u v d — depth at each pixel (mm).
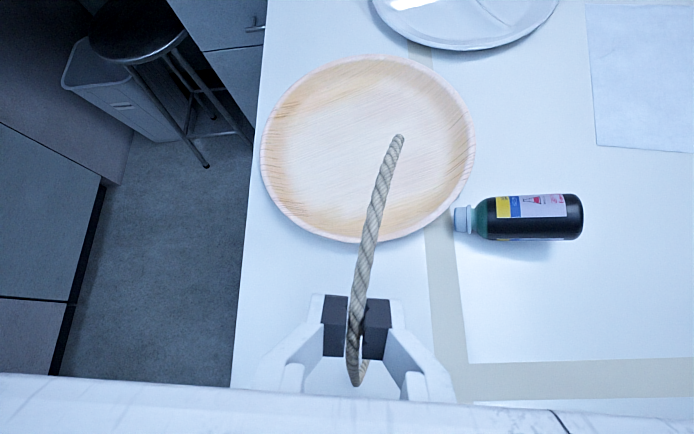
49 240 1096
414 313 305
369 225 112
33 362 1021
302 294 323
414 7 435
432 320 301
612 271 300
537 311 295
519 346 286
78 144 1227
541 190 334
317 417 71
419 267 320
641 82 364
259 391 76
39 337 1044
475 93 384
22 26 1058
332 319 109
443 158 355
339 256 332
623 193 324
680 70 364
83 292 1260
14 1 1039
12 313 974
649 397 263
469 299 304
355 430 69
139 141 1492
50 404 68
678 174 325
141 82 974
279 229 350
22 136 1035
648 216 313
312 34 446
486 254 317
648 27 389
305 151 378
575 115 360
